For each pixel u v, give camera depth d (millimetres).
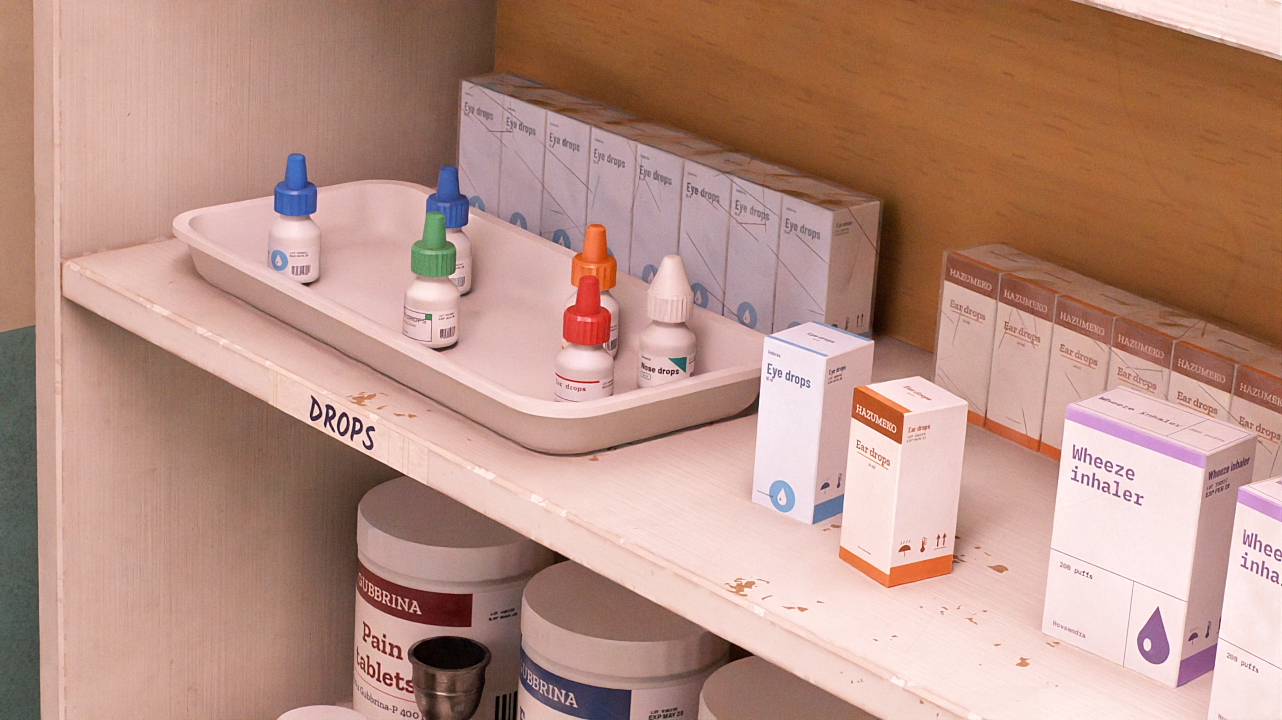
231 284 1454
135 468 1574
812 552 1221
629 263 1515
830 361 1224
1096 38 1340
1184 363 1261
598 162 1515
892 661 1132
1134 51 1325
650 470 1292
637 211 1501
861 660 1132
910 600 1183
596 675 1496
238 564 1639
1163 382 1272
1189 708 1108
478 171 1585
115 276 1484
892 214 1454
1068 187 1369
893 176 1448
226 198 1561
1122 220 1349
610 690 1495
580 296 1318
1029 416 1336
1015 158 1389
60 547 1557
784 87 1491
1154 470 1108
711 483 1282
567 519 1244
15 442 1791
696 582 1192
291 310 1416
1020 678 1124
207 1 1516
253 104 1555
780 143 1501
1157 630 1123
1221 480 1104
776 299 1442
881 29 1435
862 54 1448
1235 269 1307
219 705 1660
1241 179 1295
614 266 1389
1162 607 1119
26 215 1749
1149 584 1121
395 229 1554
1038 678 1125
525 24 1628
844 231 1413
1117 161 1344
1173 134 1318
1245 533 1064
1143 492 1113
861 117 1456
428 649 1581
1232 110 1292
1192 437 1105
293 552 1663
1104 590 1136
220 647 1648
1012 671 1129
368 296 1471
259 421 1620
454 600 1588
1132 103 1332
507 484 1271
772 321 1448
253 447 1622
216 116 1541
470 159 1588
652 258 1500
